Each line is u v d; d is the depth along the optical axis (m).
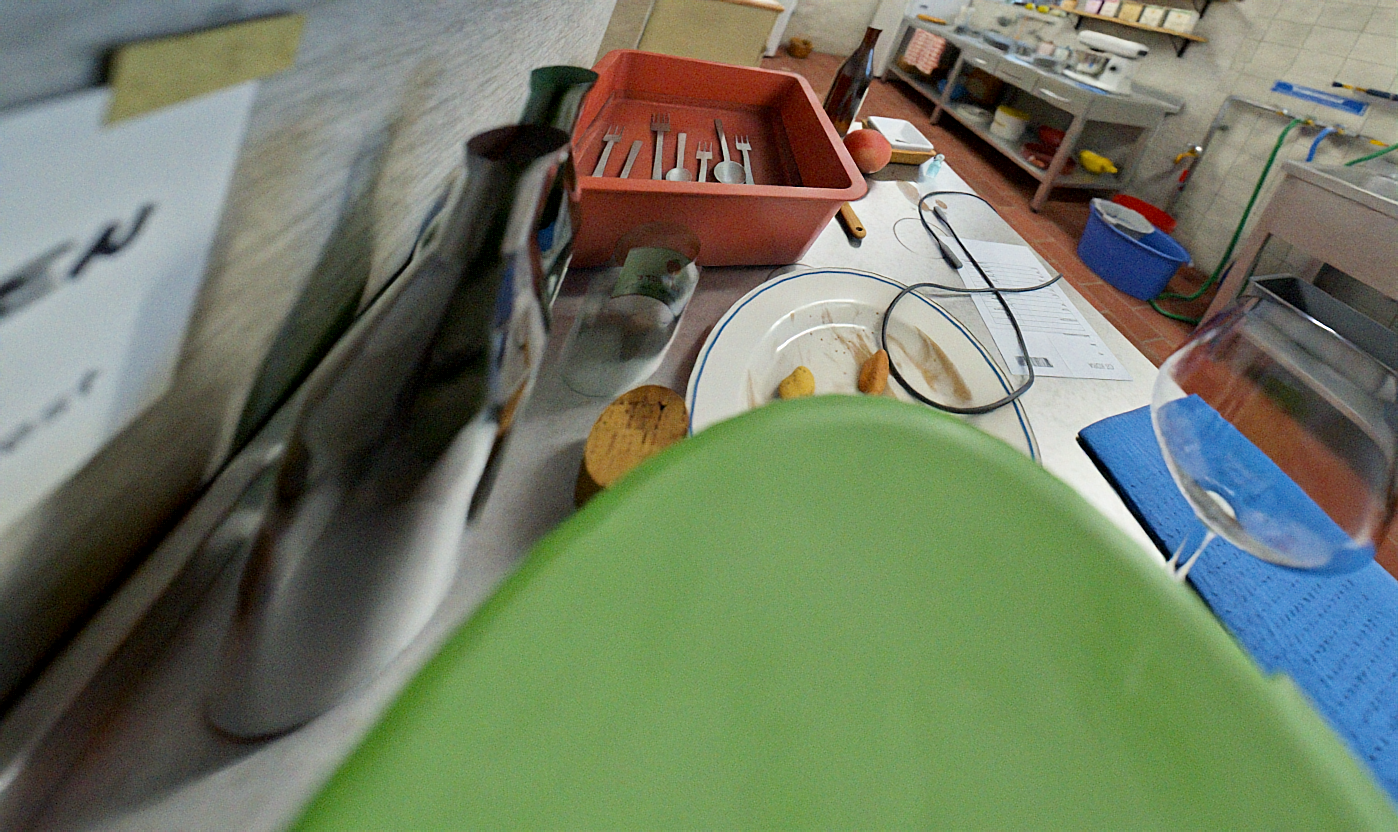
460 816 0.066
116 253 0.101
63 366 0.099
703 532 0.104
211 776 0.133
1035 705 0.090
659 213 0.348
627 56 0.636
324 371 0.138
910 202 0.591
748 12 2.019
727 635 0.089
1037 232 1.937
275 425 0.186
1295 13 1.975
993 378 0.327
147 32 0.093
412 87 0.207
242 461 0.173
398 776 0.067
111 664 0.129
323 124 0.157
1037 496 0.129
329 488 0.128
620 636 0.086
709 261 0.382
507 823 0.066
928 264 0.468
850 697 0.085
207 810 0.128
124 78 0.089
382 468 0.131
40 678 0.123
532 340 0.161
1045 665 0.096
